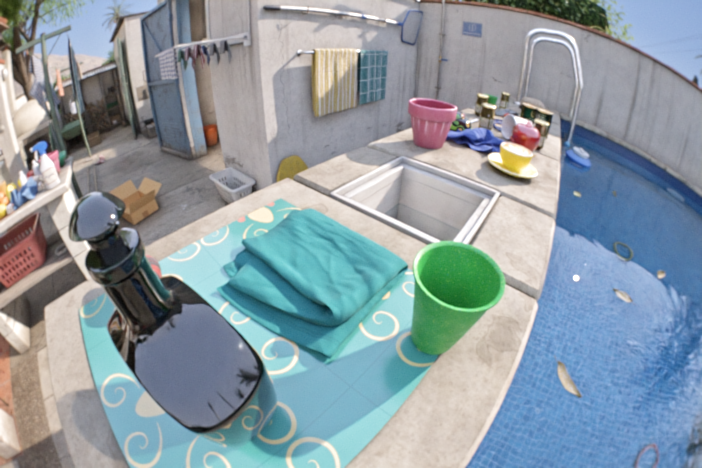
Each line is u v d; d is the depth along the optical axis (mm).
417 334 252
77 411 160
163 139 3330
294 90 1768
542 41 1619
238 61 1621
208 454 168
